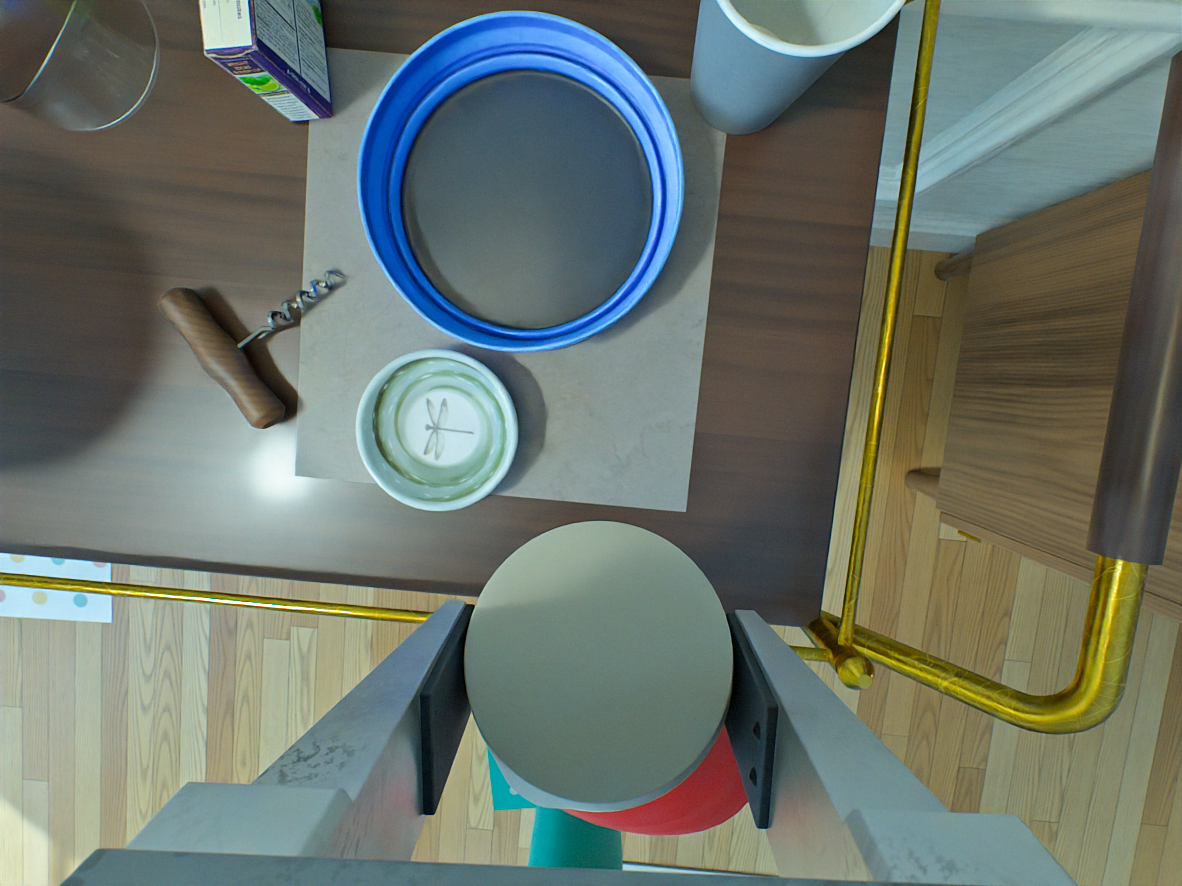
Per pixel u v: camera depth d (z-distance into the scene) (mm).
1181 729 1210
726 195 351
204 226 358
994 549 1180
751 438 365
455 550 375
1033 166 749
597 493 369
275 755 1246
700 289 355
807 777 80
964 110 625
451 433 357
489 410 354
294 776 73
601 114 344
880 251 1127
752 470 367
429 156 347
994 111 597
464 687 118
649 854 1255
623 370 361
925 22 306
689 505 370
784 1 314
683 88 345
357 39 346
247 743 1245
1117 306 693
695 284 355
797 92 291
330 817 63
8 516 377
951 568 1185
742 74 273
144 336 365
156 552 378
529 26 320
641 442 365
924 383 1150
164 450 371
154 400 369
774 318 358
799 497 368
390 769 82
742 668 109
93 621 1222
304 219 356
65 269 362
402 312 360
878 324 1140
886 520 1177
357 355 363
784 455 366
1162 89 553
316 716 1236
